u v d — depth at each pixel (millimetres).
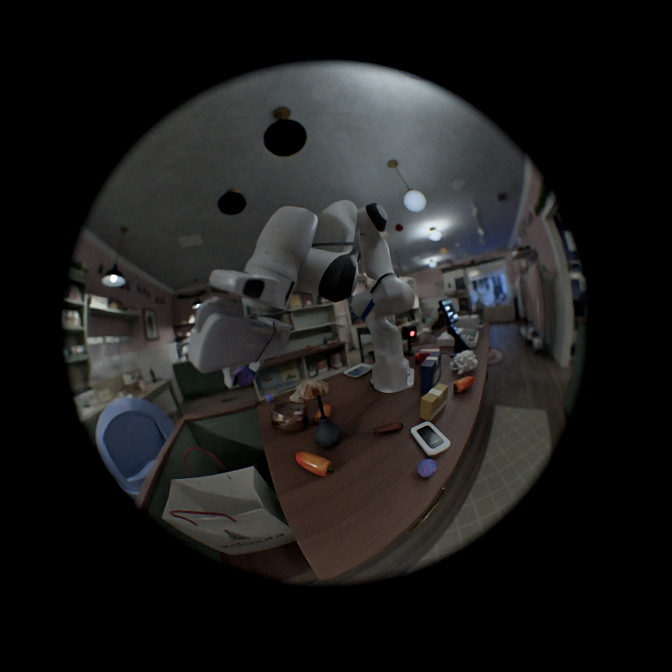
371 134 532
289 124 238
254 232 1778
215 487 164
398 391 458
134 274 1030
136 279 1098
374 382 540
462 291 1226
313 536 68
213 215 1133
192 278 2390
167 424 311
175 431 261
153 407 302
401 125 378
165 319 2094
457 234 2256
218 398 2329
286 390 1612
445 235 2393
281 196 1235
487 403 846
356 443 277
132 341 989
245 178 837
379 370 503
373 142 617
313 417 416
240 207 1009
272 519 120
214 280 139
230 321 154
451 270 1329
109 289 521
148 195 371
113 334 608
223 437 423
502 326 2567
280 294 197
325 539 62
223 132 297
